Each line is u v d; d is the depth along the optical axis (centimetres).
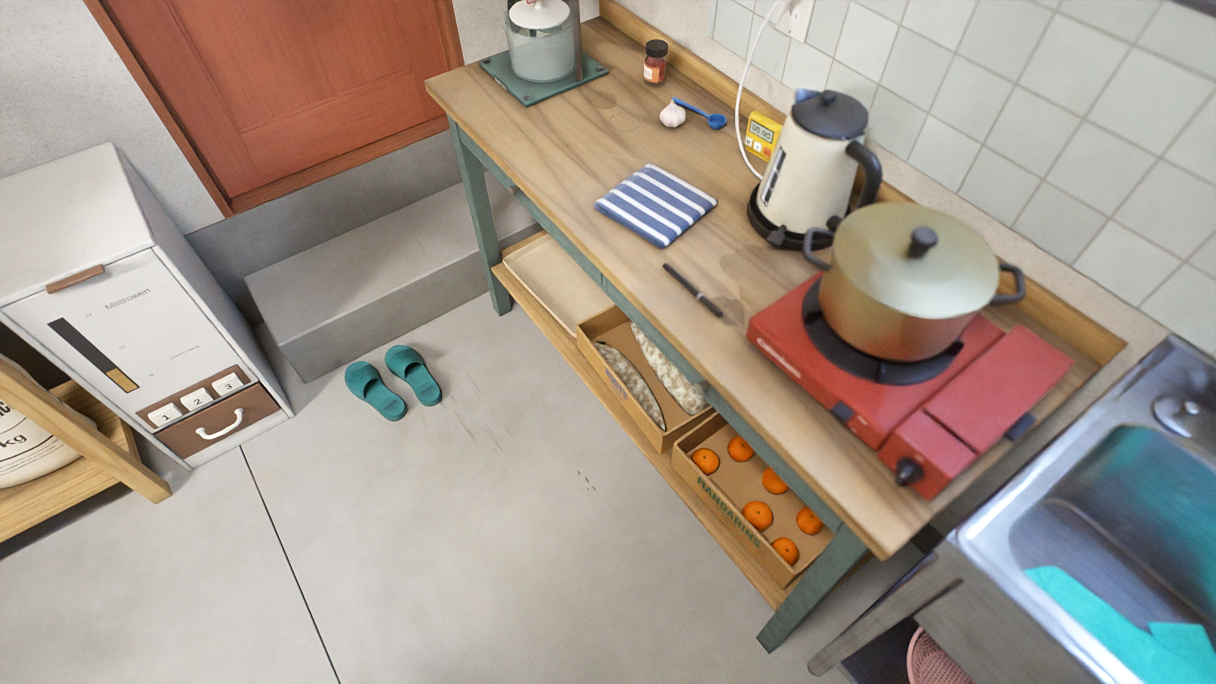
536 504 169.0
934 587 88.6
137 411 152.6
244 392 167.9
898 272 80.1
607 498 169.8
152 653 148.3
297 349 180.5
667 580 157.1
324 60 171.8
